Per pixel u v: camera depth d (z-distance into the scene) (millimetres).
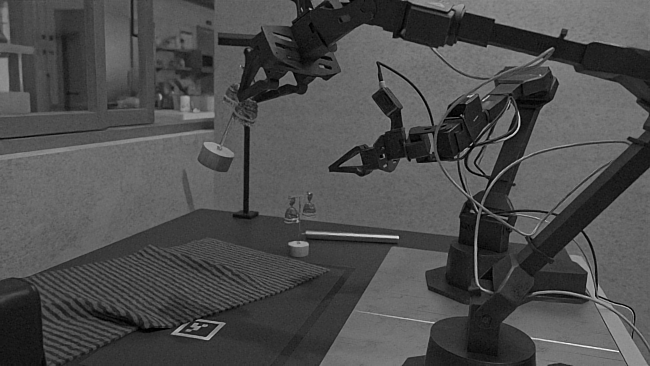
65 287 995
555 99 1567
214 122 1871
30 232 1119
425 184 1709
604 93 1530
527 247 624
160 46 8864
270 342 822
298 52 654
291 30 663
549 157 1597
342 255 1270
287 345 814
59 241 1201
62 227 1207
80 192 1253
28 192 1104
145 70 1641
